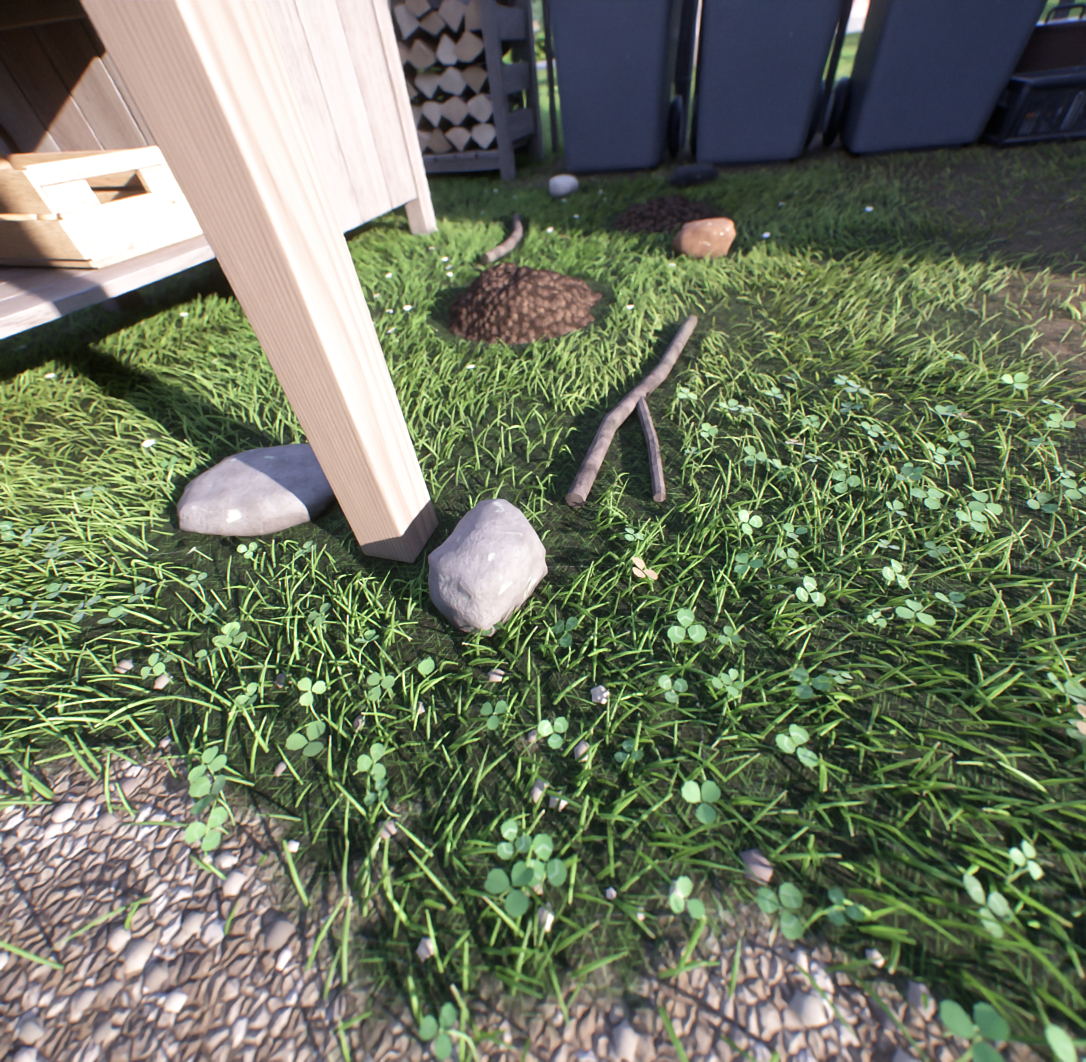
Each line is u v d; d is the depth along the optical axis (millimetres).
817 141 2086
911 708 348
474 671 400
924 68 1547
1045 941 260
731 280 961
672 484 547
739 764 331
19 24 803
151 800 349
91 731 380
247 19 262
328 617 448
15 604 482
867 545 459
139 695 411
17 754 384
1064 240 974
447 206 1801
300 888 293
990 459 531
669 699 336
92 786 360
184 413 763
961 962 256
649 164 1906
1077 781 305
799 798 313
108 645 449
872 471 520
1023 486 497
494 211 1623
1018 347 697
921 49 1522
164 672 414
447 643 422
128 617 475
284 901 298
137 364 923
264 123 276
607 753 344
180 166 283
